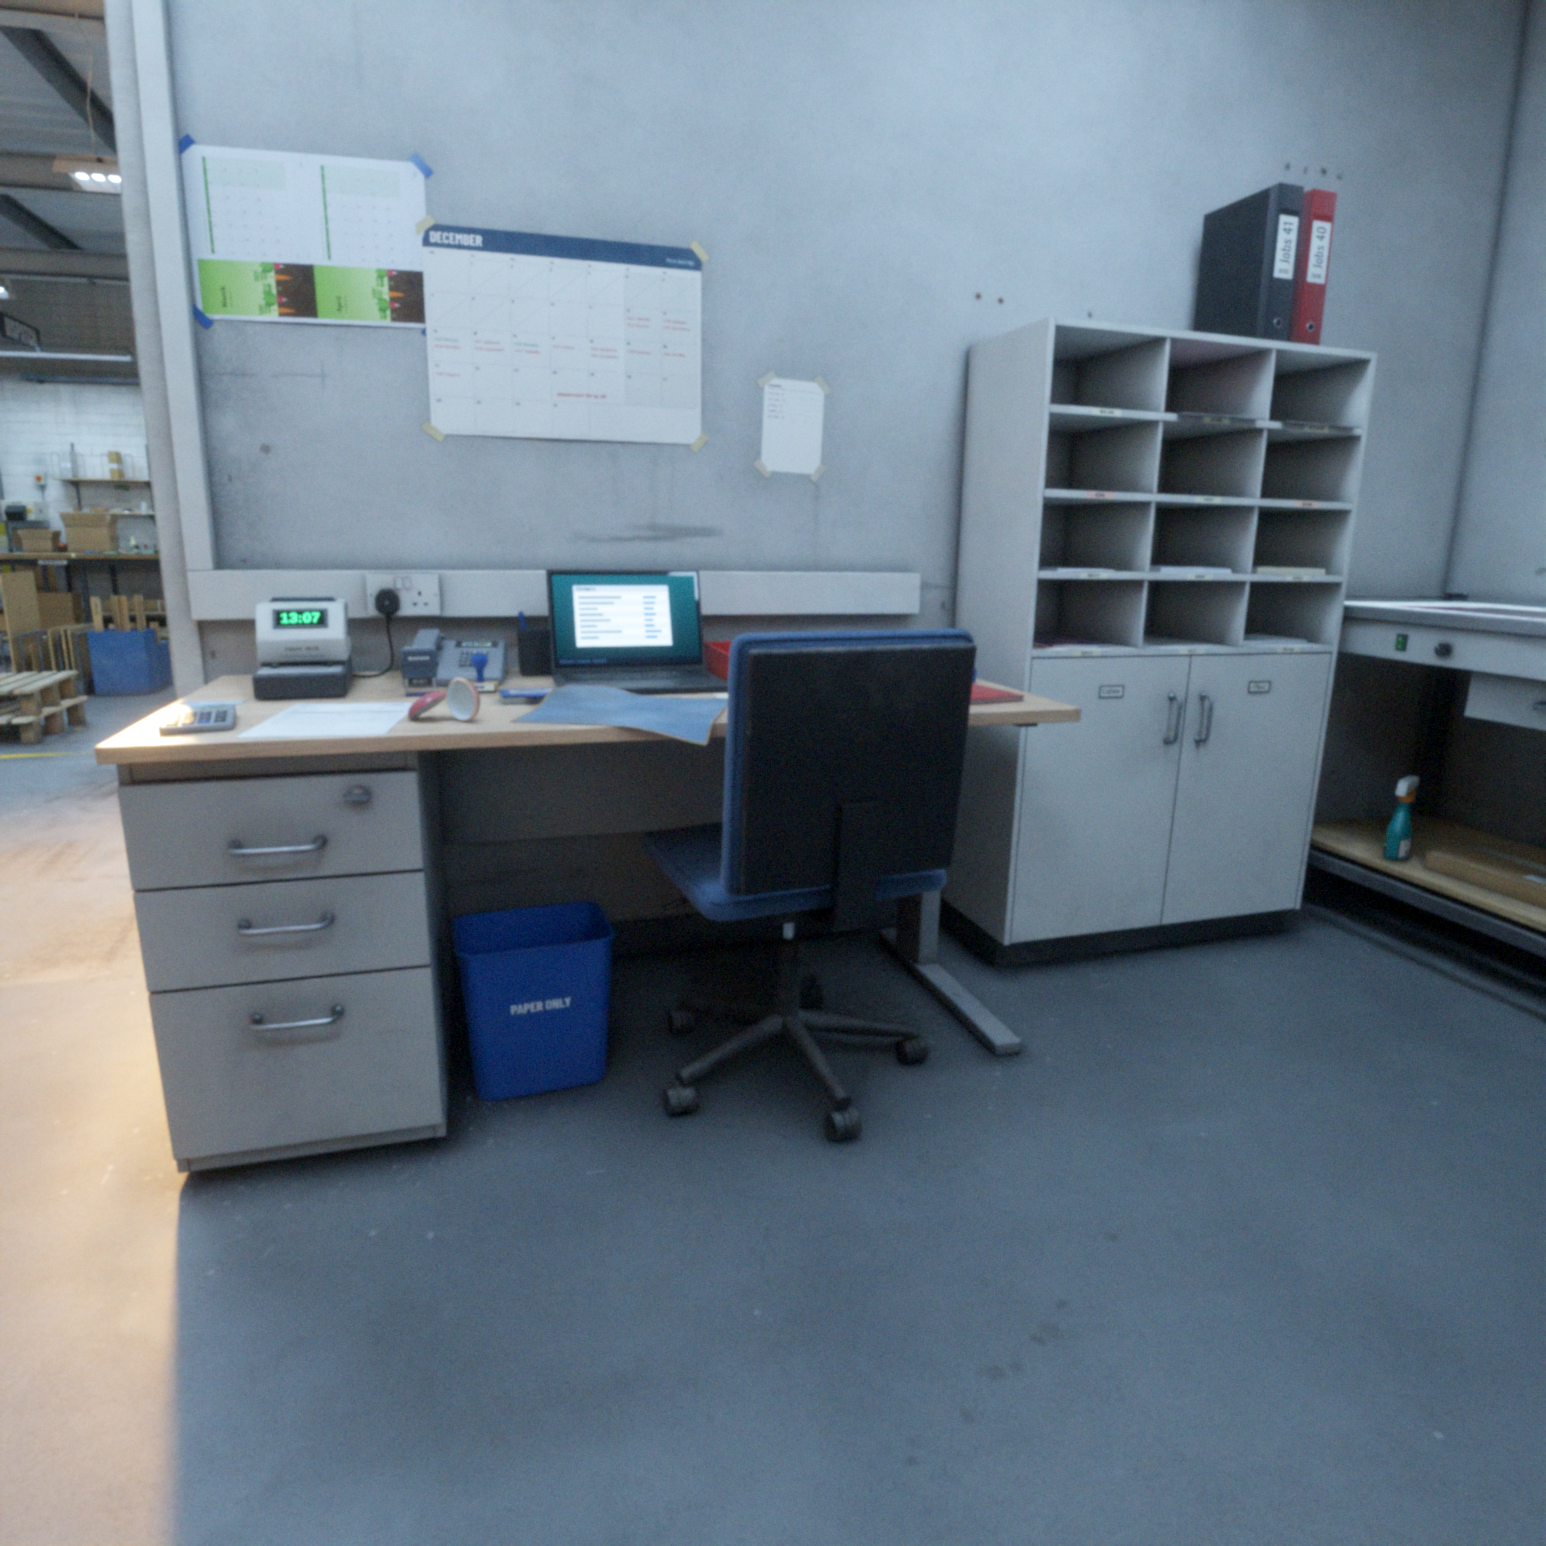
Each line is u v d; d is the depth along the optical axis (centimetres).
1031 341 209.5
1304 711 246.6
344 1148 161.1
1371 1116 178.5
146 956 143.6
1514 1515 102.5
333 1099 156.9
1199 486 246.2
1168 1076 192.0
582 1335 126.7
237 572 196.6
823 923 164.3
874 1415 115.5
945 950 251.0
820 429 230.3
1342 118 252.9
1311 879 308.7
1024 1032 209.0
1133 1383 120.3
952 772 161.9
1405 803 255.4
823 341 226.1
